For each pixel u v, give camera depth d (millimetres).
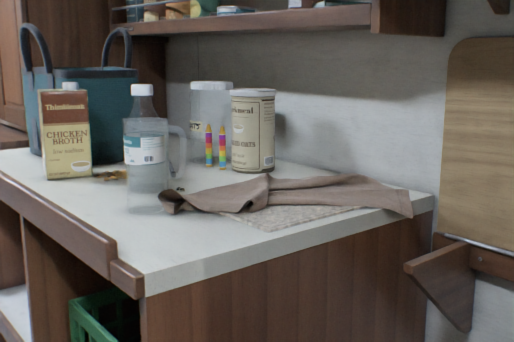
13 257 1500
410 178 1075
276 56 1333
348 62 1159
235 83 1474
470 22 938
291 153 1336
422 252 1039
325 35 1200
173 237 775
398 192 988
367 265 931
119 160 1313
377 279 956
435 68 1001
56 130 1100
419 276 863
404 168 1083
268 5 1332
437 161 1023
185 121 1697
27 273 1045
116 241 692
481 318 994
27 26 1230
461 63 923
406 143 1071
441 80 995
